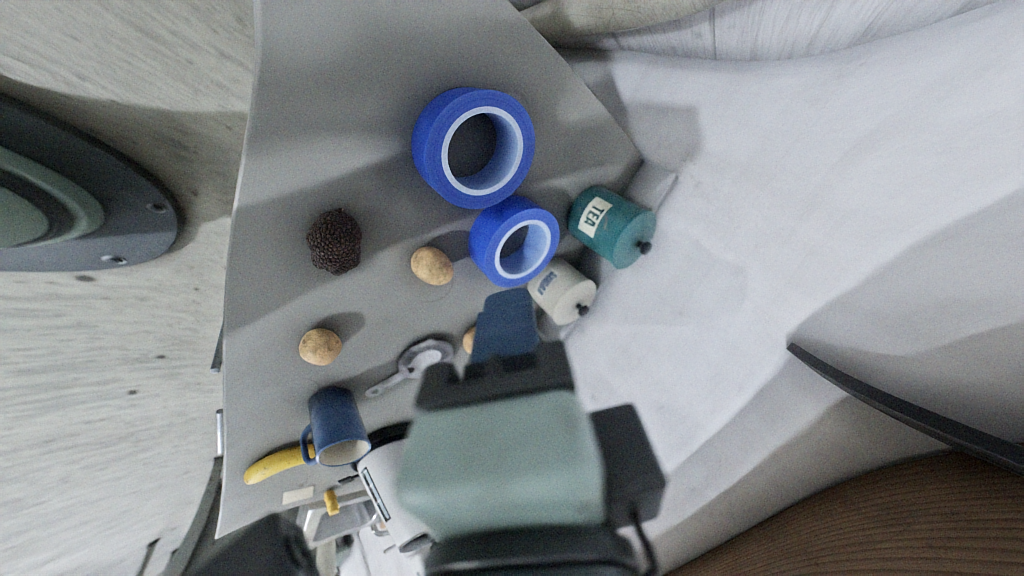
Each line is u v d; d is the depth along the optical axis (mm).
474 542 55
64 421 868
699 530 342
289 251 242
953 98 253
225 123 638
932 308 238
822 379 278
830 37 295
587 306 450
